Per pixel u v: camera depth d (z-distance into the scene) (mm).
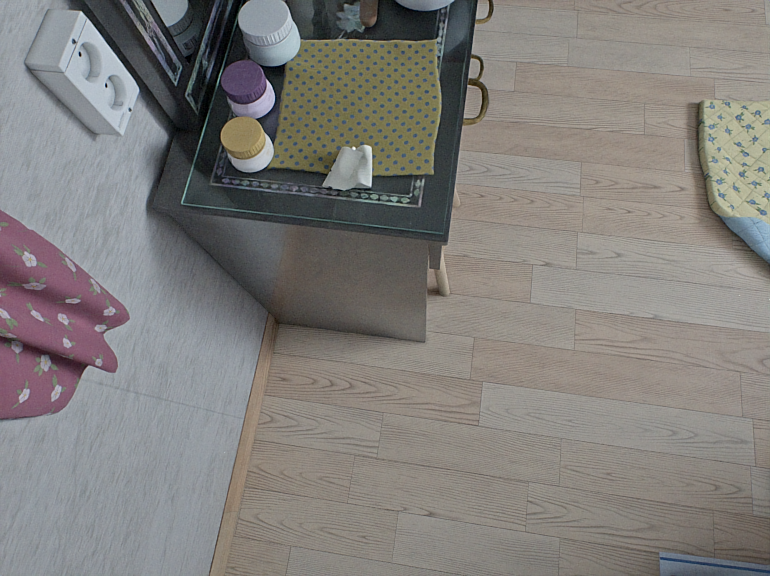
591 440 1299
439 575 1222
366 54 820
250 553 1255
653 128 1565
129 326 765
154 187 785
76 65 548
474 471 1289
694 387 1327
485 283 1438
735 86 1597
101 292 594
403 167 754
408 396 1353
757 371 1332
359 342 1403
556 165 1542
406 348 1392
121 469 790
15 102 525
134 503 838
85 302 569
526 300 1418
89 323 617
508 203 1511
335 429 1336
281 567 1242
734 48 1640
